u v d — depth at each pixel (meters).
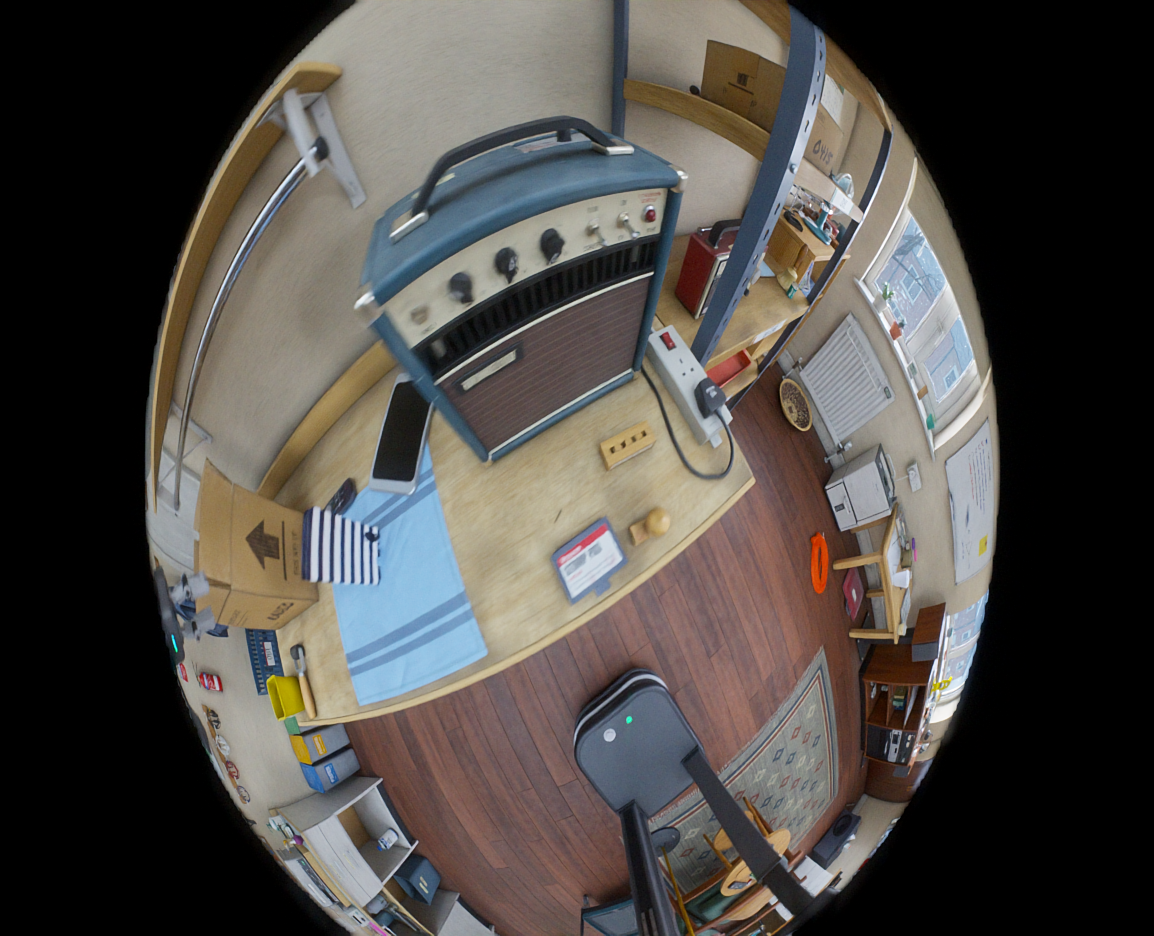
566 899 0.548
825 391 1.111
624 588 0.339
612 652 1.082
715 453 0.387
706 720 0.934
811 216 0.543
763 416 1.382
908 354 0.433
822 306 0.949
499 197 0.132
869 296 0.575
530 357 0.269
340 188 0.171
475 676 0.310
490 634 0.328
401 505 0.386
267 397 0.278
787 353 1.386
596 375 0.368
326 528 0.246
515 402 0.317
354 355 0.413
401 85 0.106
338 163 0.135
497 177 0.147
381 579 0.346
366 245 0.278
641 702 0.786
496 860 0.679
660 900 0.194
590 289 0.232
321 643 0.309
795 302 0.533
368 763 0.830
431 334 0.180
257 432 0.289
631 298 0.271
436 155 0.240
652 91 0.186
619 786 0.679
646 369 0.437
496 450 0.376
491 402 0.291
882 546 0.666
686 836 0.689
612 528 0.364
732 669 0.998
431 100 0.157
